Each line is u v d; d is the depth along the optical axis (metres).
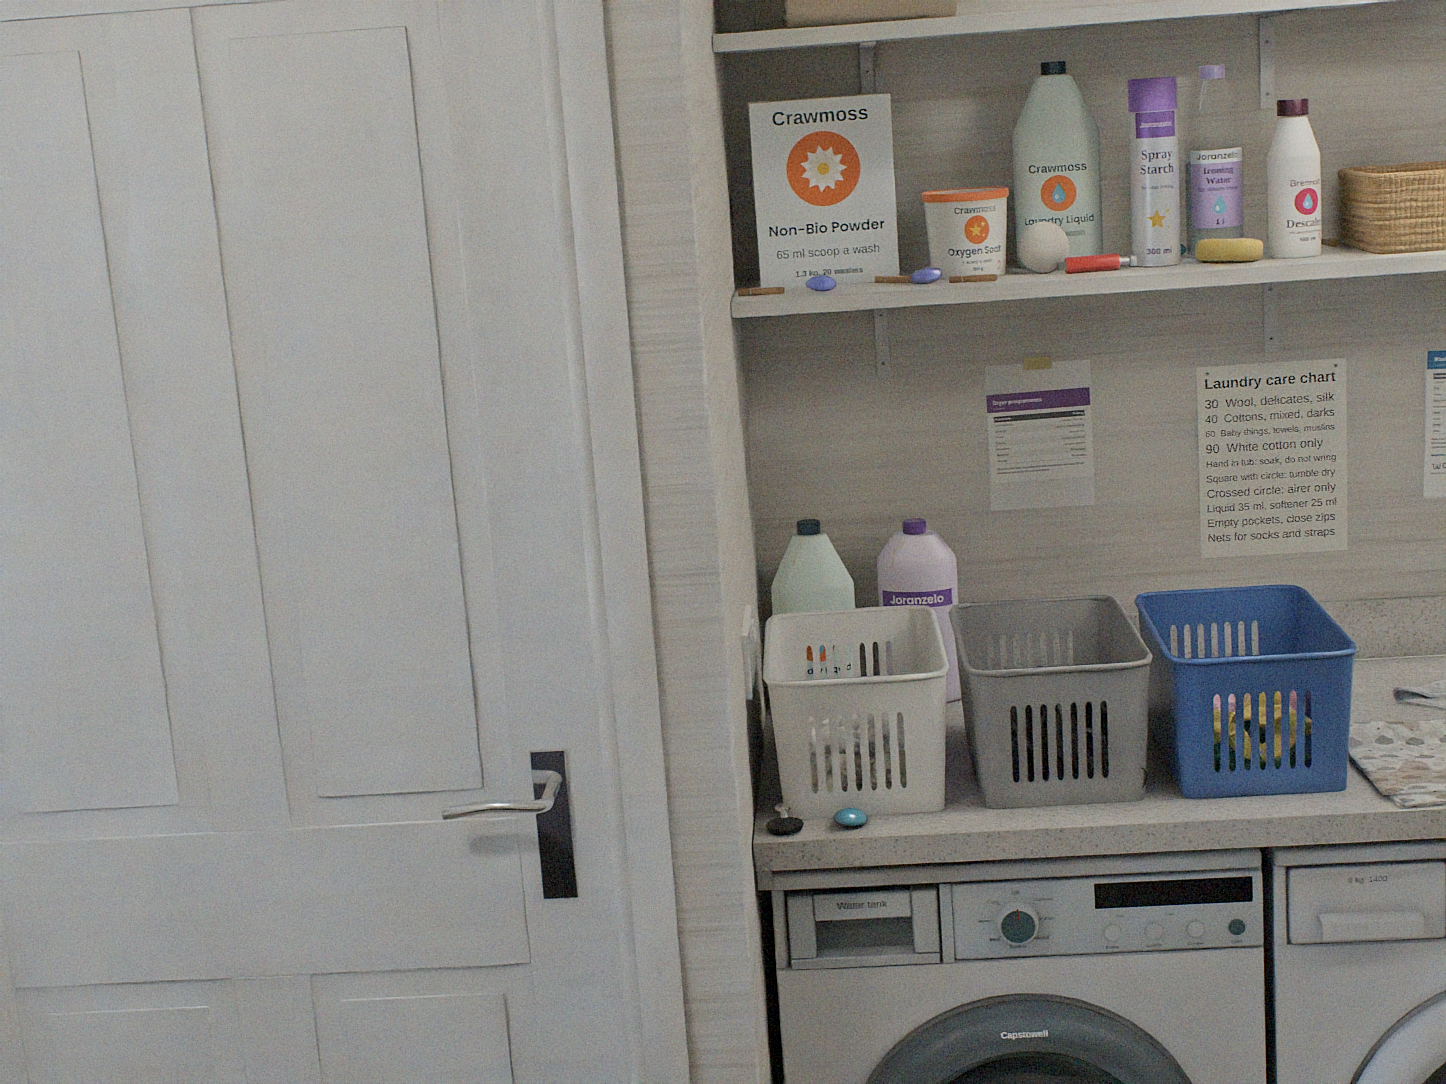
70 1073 2.504
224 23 2.230
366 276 2.278
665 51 2.151
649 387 2.228
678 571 2.271
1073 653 2.857
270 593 2.366
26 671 2.396
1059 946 2.579
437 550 2.341
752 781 2.630
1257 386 3.009
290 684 2.389
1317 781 2.550
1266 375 3.005
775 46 2.680
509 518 2.327
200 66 2.241
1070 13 2.653
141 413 2.328
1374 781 2.555
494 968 2.453
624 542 2.250
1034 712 2.541
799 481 3.077
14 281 2.298
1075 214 2.859
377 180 2.254
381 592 2.355
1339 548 3.055
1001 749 2.555
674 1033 2.372
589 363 2.213
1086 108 2.847
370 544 2.343
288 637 2.376
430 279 2.275
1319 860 2.541
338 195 2.260
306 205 2.264
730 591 2.415
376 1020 2.470
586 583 2.276
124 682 2.393
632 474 2.233
